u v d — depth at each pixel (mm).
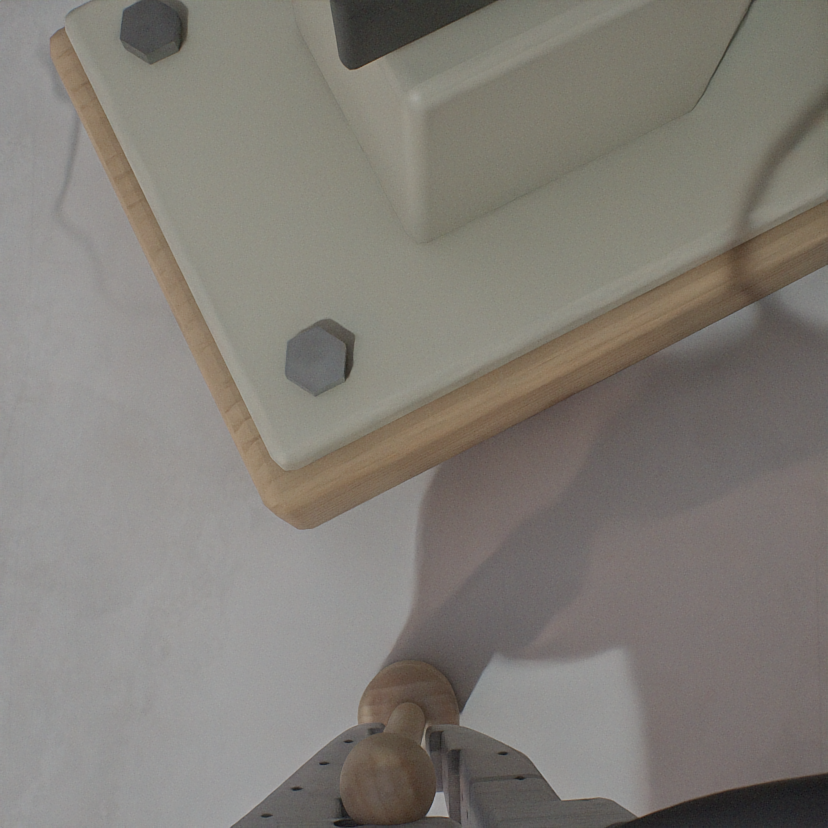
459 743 189
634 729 239
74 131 269
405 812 133
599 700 240
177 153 206
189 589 248
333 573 247
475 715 241
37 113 270
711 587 244
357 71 167
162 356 258
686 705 240
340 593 246
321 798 169
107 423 255
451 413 208
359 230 202
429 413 208
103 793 240
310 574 247
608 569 245
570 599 245
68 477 253
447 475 251
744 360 253
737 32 207
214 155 206
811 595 243
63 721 243
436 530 248
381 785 133
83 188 266
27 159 268
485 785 172
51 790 241
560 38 147
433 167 166
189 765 241
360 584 247
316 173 204
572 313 199
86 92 222
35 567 250
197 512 251
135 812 239
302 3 187
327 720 242
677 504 248
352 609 246
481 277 200
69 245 264
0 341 260
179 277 214
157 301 260
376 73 153
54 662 246
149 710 243
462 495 250
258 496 251
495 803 165
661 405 252
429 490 250
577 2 146
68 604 248
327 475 206
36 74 272
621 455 250
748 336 254
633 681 241
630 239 200
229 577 248
